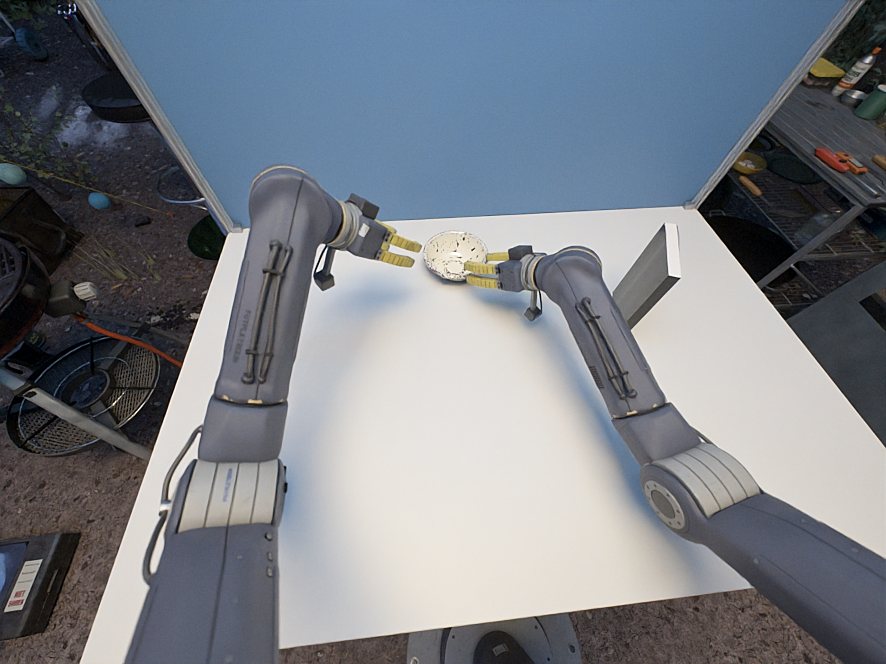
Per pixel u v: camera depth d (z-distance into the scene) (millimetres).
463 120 725
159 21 549
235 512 321
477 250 830
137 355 1240
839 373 1206
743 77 705
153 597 242
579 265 509
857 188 1059
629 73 679
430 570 507
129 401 1144
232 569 258
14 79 3128
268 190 352
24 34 3176
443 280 818
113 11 535
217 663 204
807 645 1073
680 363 704
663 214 964
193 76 615
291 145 735
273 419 371
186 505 304
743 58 675
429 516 545
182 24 555
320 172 794
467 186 863
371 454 596
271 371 369
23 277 791
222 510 316
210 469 332
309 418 629
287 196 361
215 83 627
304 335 727
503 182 863
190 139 706
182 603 229
